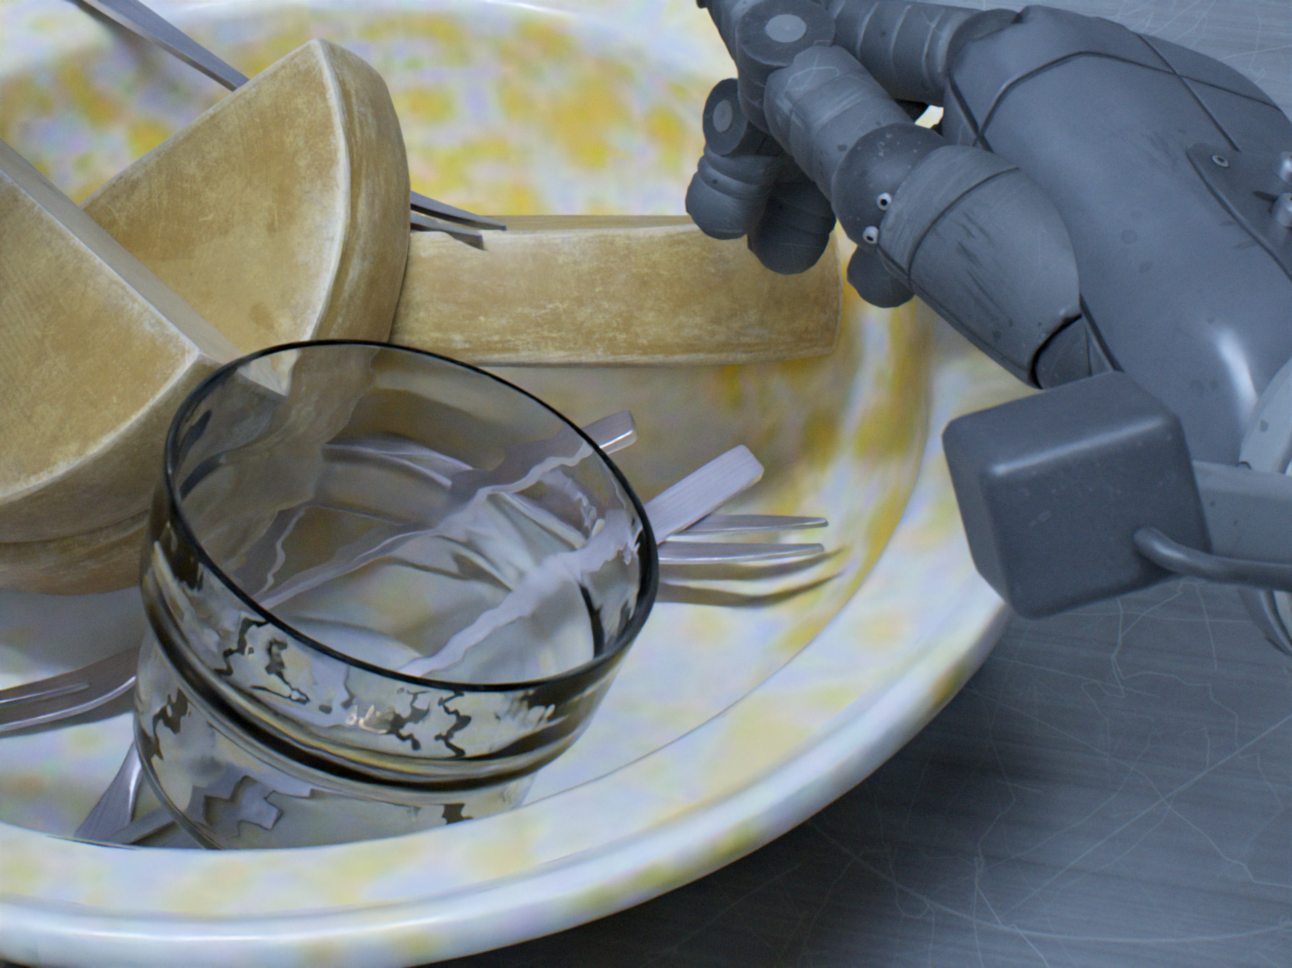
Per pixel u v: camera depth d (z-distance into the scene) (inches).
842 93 24.10
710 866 23.89
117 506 27.08
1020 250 22.69
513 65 32.09
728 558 28.60
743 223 26.40
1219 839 27.04
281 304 27.57
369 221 27.79
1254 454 21.06
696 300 28.33
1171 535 17.73
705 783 24.28
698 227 28.43
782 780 24.06
